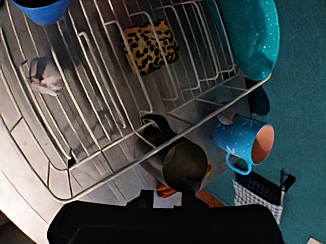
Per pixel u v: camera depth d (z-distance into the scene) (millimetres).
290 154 476
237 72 434
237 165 757
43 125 284
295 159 464
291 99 400
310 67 313
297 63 338
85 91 286
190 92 408
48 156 299
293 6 269
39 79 205
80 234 50
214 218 151
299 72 345
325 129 338
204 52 398
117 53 314
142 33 261
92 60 299
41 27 240
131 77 338
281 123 463
